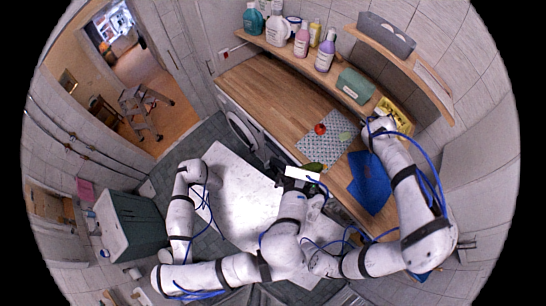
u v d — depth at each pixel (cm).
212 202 81.1
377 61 59.9
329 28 66.3
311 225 76.9
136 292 58.4
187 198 44.8
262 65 117.8
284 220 29.5
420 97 51.0
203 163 59.9
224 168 88.0
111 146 104.2
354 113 100.4
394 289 67.4
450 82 30.4
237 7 73.2
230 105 119.4
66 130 44.5
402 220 18.4
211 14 66.9
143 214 120.3
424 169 70.9
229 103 117.6
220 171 87.3
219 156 90.5
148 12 56.8
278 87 108.5
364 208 78.7
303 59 72.9
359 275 25.2
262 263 23.9
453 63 23.4
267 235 26.7
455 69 24.1
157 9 58.1
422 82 29.6
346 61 74.2
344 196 81.6
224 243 150.3
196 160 55.8
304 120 98.5
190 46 108.5
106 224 80.8
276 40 72.7
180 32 90.1
